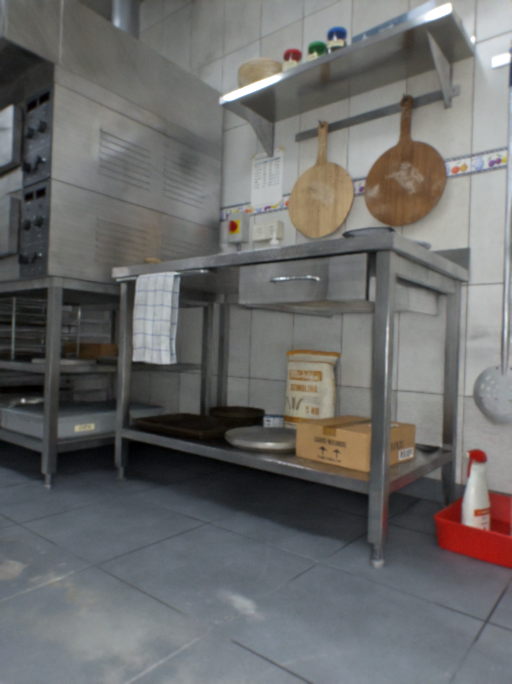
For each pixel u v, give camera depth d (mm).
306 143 2236
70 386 3272
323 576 1197
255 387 2390
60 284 1838
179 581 1147
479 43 1769
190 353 2687
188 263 1683
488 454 1715
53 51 1785
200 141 2384
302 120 2254
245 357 2435
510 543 1266
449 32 1649
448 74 1821
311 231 2148
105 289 1992
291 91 2060
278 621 993
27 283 1943
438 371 1833
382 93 2005
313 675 831
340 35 1930
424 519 1632
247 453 1560
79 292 2385
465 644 935
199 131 2377
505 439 1682
